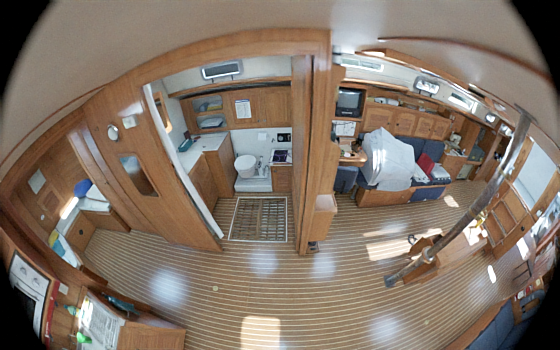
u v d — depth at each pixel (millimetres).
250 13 270
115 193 1319
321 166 901
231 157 2416
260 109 2079
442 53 272
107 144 785
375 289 1307
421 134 1995
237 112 2109
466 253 732
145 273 1413
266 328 1117
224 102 2002
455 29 91
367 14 218
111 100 580
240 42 503
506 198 845
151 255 1627
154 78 558
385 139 1773
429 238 948
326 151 854
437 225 1740
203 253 1740
